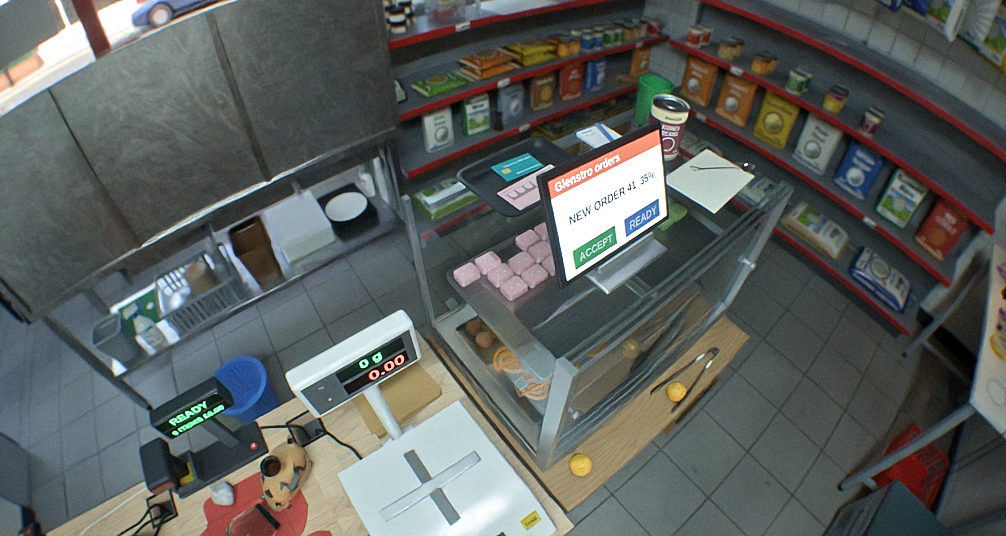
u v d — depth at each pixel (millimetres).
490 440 836
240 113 1358
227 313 1844
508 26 2288
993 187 1339
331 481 846
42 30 1813
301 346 2129
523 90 2664
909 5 1141
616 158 567
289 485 772
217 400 745
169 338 1744
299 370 570
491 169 798
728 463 1635
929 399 1660
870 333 2005
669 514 1518
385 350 621
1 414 1691
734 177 778
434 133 2217
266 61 1319
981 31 893
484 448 820
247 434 895
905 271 1999
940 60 1366
